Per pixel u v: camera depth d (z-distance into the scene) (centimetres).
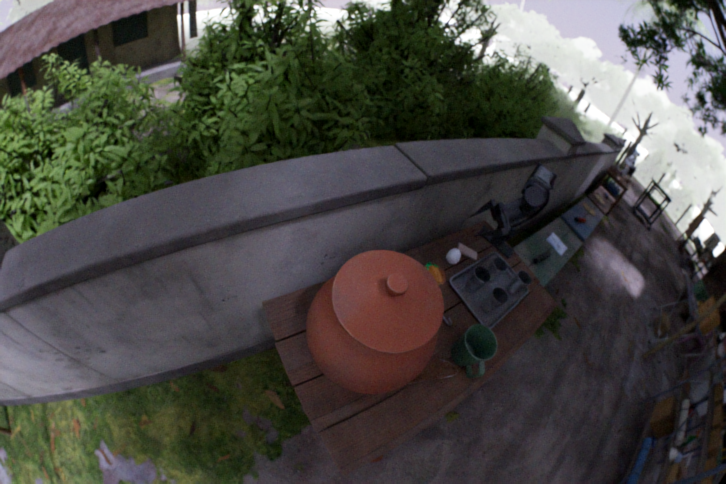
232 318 94.4
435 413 62.8
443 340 79.5
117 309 57.5
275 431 106.5
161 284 62.1
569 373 145.8
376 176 80.7
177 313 74.8
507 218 65.6
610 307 198.6
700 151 484.7
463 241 112.7
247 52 150.8
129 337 68.9
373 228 96.3
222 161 173.0
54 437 46.5
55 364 50.3
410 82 259.0
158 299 65.3
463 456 106.8
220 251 66.3
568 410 124.4
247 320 101.3
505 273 103.7
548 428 116.3
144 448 76.4
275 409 114.6
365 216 88.3
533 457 102.7
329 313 52.1
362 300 47.3
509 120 350.1
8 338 27.5
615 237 304.2
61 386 60.5
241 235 66.4
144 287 58.9
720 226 483.9
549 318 180.4
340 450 53.0
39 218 86.9
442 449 109.9
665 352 143.1
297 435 107.4
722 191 457.9
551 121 154.4
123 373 82.6
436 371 70.8
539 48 1168.3
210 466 83.8
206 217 58.4
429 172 86.7
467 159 100.1
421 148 97.8
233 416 106.4
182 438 89.3
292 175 74.3
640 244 320.7
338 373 49.7
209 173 177.4
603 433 105.9
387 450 54.4
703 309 105.6
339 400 62.6
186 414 99.1
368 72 261.4
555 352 158.5
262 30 154.0
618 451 90.2
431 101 264.8
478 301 91.8
